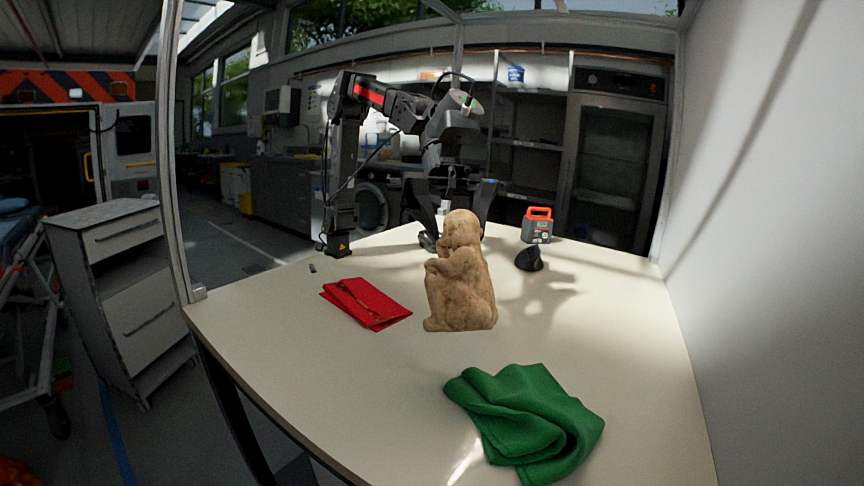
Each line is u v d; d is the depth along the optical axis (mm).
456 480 254
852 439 86
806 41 172
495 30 2239
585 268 841
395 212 2435
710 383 318
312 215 2910
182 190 5875
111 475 609
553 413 284
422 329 520
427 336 501
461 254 338
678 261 663
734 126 384
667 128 1763
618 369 420
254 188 3691
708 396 309
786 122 225
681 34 706
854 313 113
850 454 83
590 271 821
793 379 158
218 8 3793
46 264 1829
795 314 181
